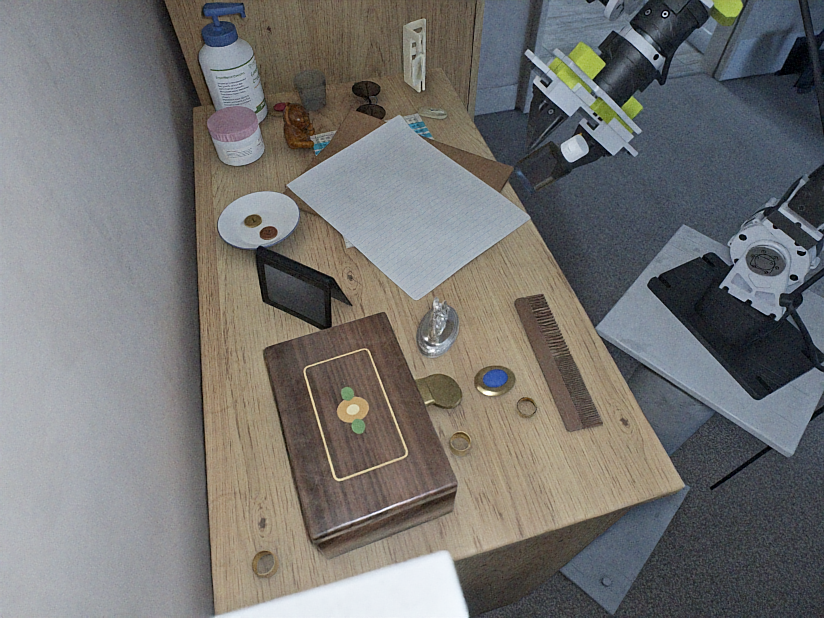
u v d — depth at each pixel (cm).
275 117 86.5
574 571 122.0
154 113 70.4
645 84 57.7
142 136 62.4
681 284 73.3
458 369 57.8
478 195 73.5
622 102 56.8
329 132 83.4
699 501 132.4
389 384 47.9
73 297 36.5
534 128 58.1
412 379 48.2
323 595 19.9
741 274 61.1
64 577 27.9
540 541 58.5
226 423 54.1
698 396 64.6
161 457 46.0
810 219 52.0
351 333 51.2
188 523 48.7
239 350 59.4
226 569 45.8
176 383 54.9
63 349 33.5
